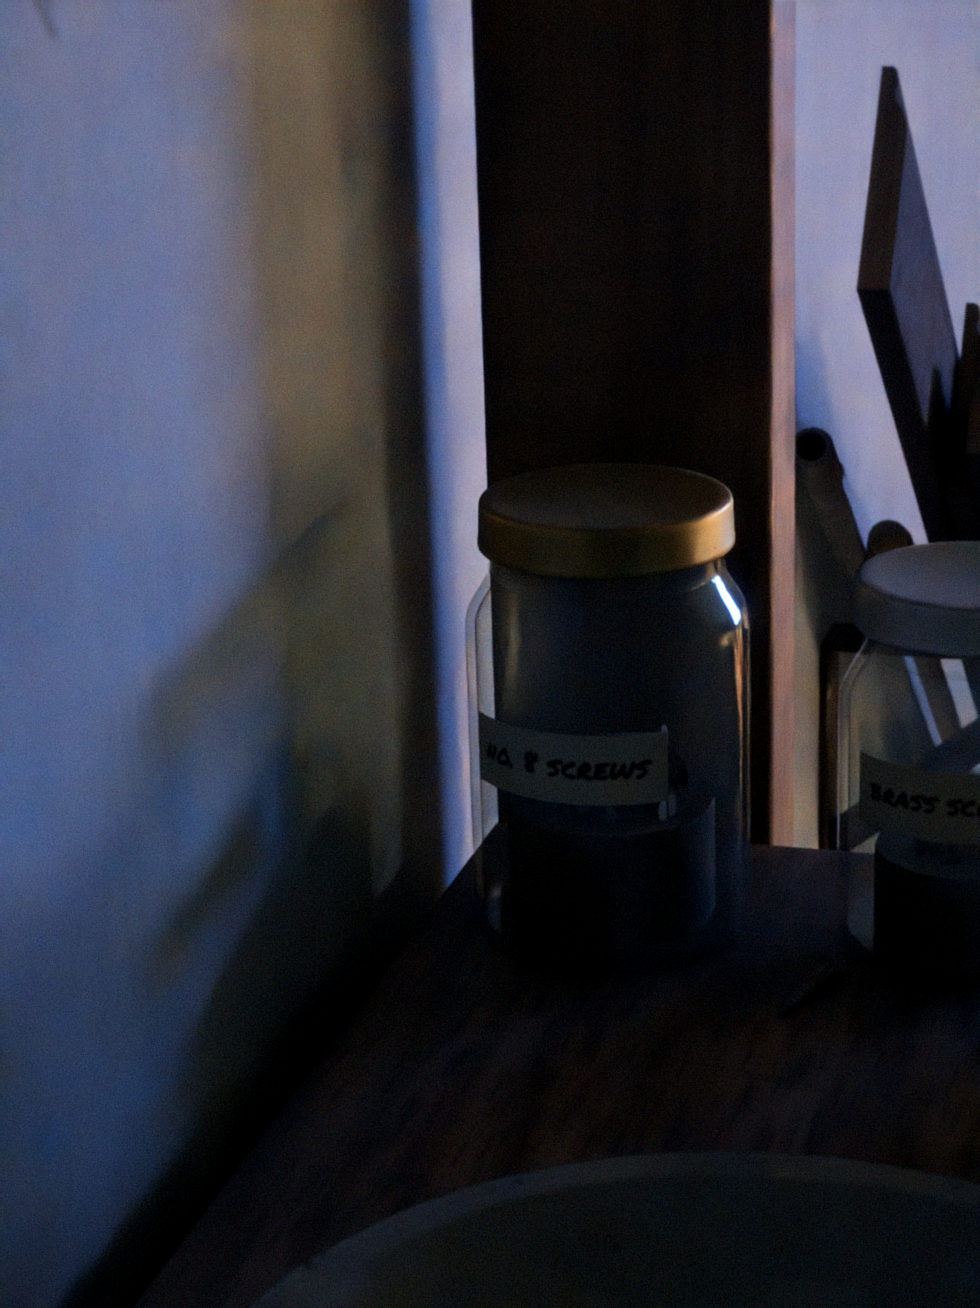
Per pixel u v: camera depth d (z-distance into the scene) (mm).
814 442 1413
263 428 727
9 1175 607
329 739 792
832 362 1578
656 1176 609
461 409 895
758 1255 605
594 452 841
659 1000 763
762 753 856
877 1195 602
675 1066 726
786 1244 605
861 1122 695
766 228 805
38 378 597
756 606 842
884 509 1808
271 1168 682
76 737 627
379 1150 689
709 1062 728
